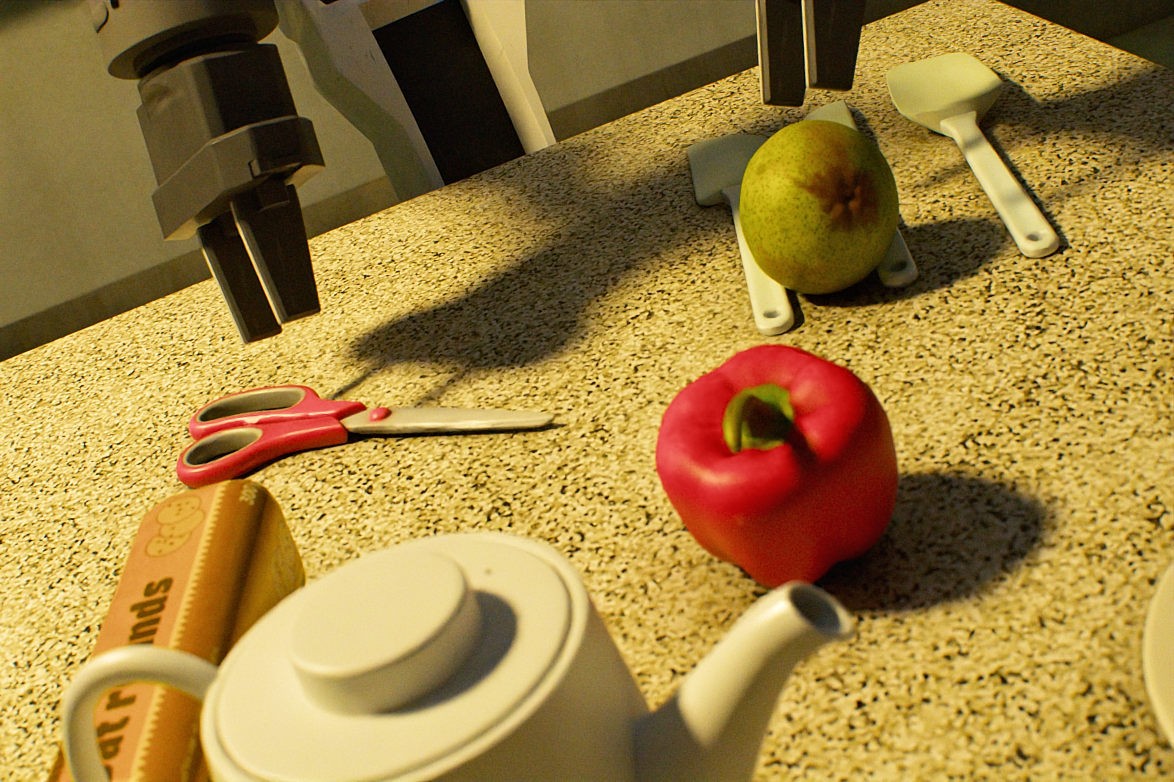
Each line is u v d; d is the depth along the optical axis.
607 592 0.620
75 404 0.929
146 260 2.701
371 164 2.747
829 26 0.752
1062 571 0.553
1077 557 0.557
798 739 0.520
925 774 0.490
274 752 0.382
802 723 0.526
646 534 0.647
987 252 0.768
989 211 0.805
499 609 0.407
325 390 0.847
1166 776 0.460
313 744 0.381
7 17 2.501
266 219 0.772
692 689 0.391
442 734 0.370
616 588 0.621
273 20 0.804
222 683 0.416
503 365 0.813
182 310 1.008
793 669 0.383
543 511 0.684
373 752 0.372
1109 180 0.797
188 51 0.773
